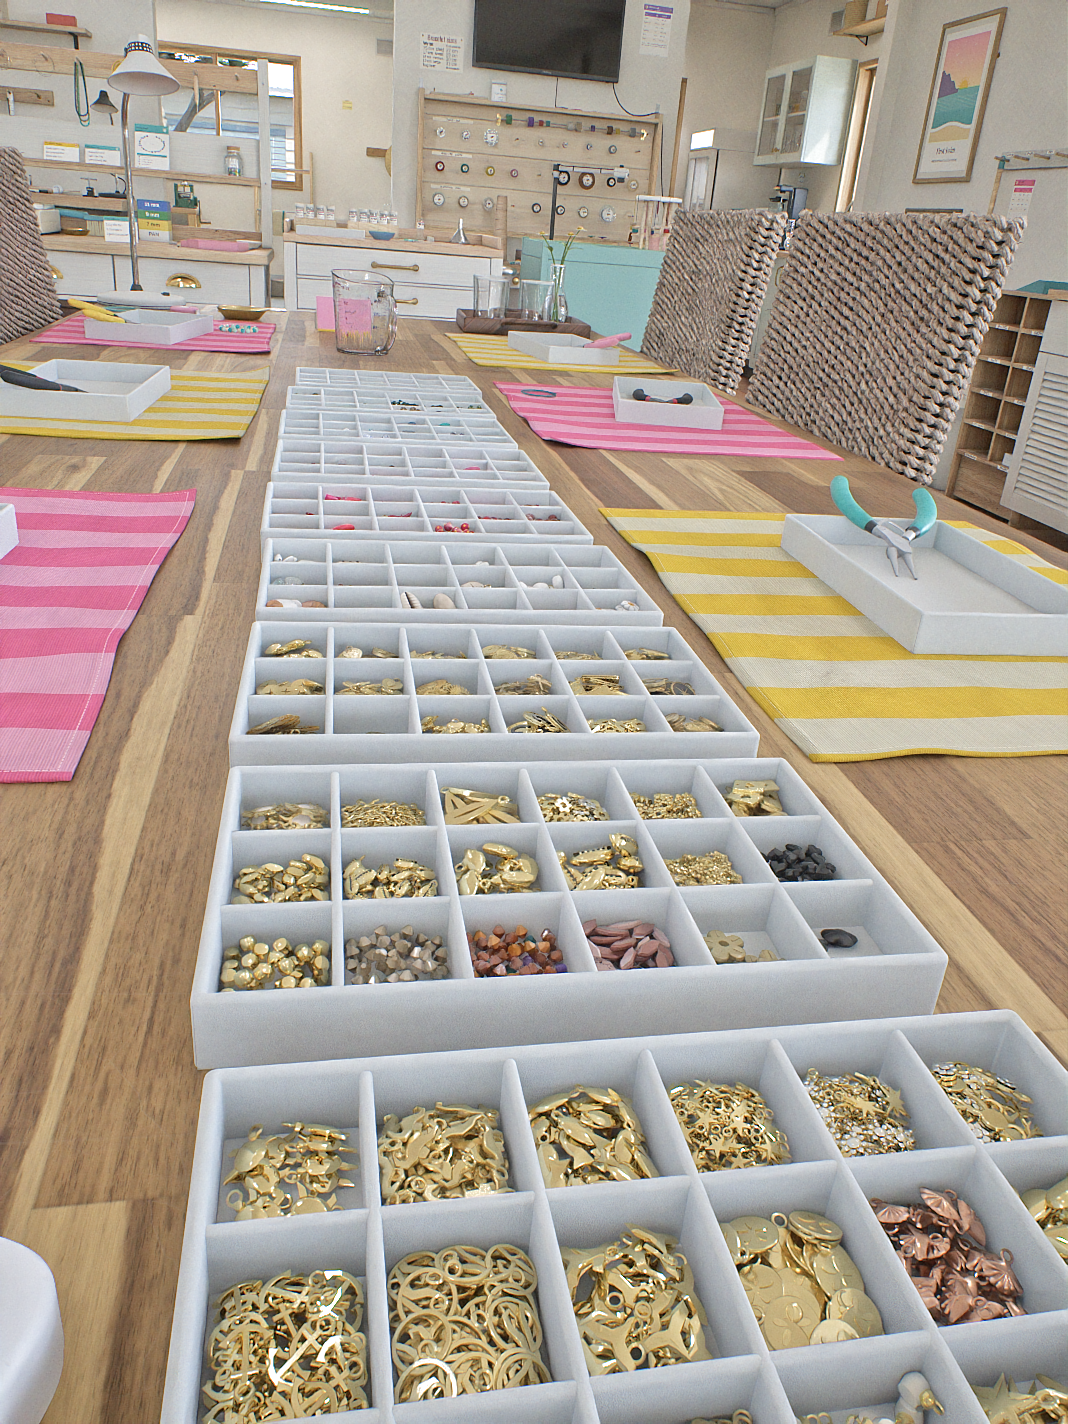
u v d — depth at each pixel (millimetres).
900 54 5546
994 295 1090
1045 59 4468
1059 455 3773
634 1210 229
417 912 316
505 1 5070
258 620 525
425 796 393
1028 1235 225
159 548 662
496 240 3434
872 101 5713
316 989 273
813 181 8177
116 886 345
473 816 370
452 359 1668
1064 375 3726
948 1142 254
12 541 644
